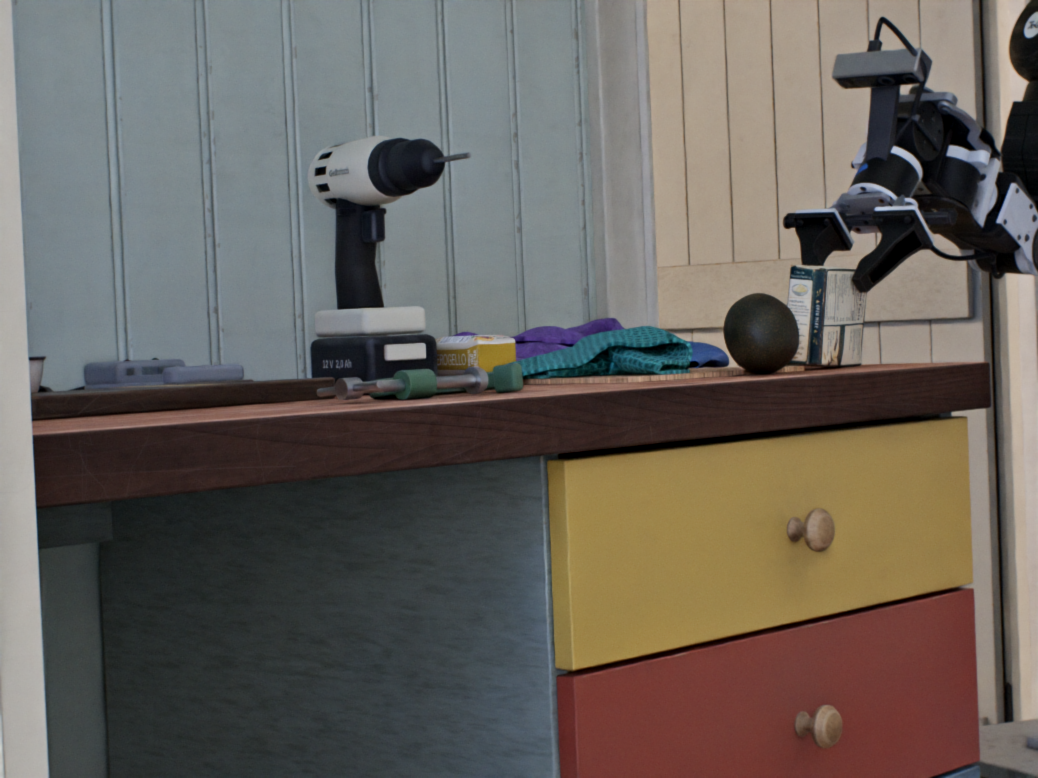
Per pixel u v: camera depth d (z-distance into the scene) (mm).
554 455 1572
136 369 1835
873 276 1961
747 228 3701
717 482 1684
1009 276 3407
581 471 1565
